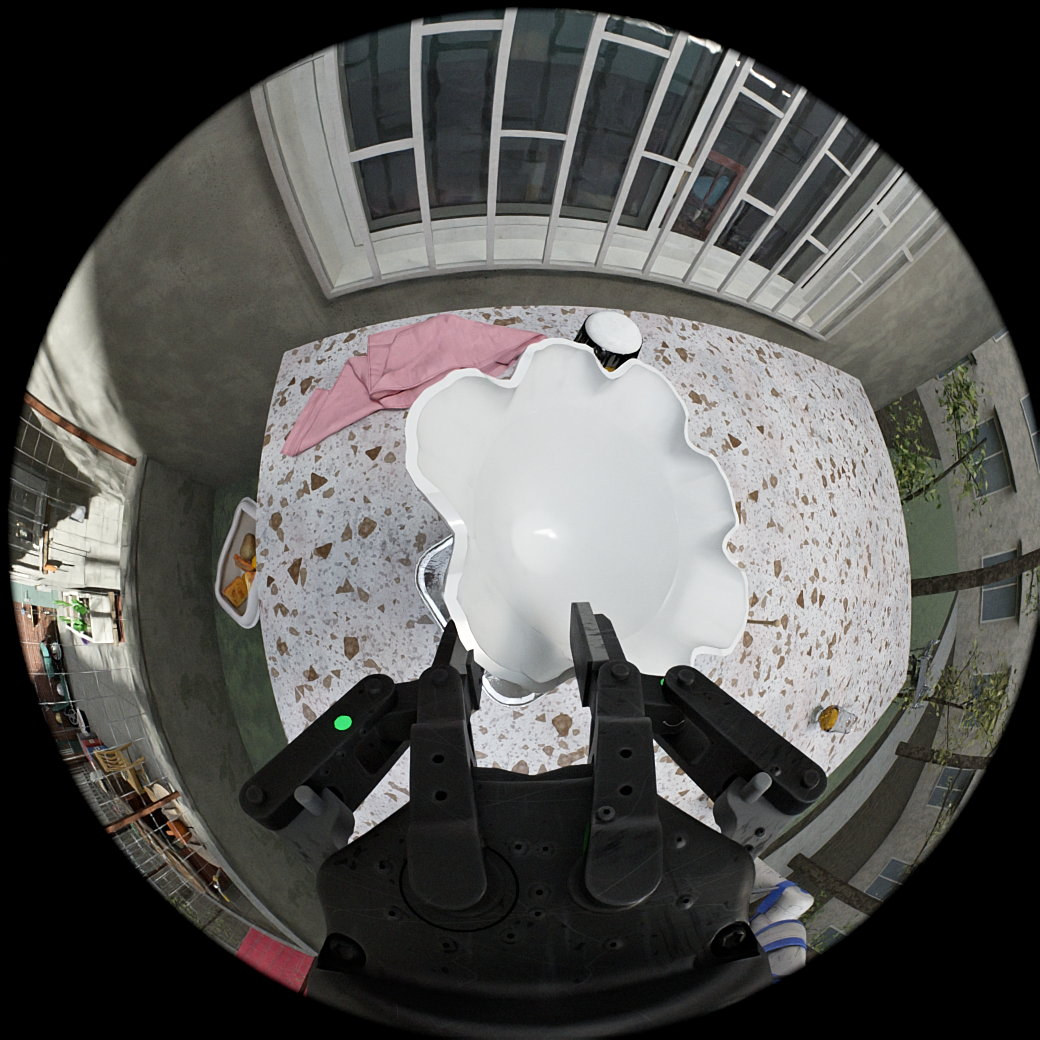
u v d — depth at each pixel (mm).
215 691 886
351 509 422
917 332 340
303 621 385
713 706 63
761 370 567
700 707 64
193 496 976
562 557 226
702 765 59
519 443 171
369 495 429
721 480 175
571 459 203
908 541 1679
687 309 661
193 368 446
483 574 129
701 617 160
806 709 429
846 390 639
